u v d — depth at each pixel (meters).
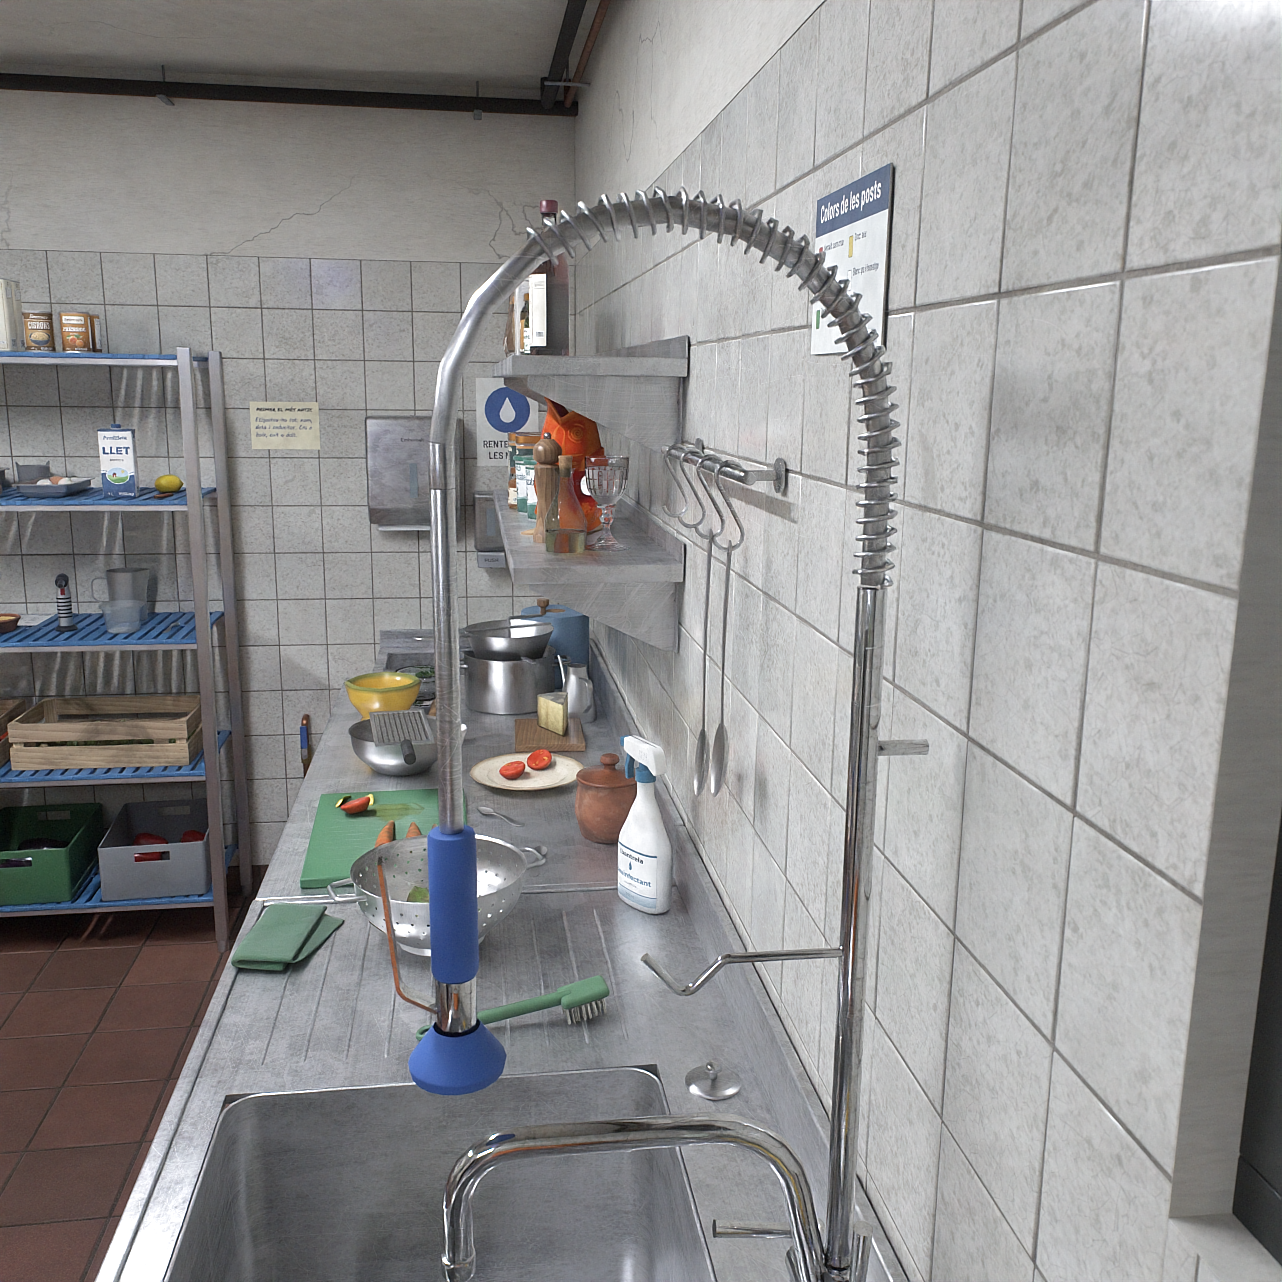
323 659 3.943
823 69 1.165
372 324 3.749
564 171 3.737
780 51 1.325
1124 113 0.639
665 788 2.160
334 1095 1.408
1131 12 0.632
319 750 2.685
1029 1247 0.773
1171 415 0.601
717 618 1.711
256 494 3.805
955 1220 0.892
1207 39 0.568
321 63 3.413
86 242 3.587
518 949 1.755
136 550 3.789
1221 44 0.558
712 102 1.686
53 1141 2.743
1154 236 0.613
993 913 0.816
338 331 3.739
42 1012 3.295
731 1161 1.284
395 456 3.712
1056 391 0.716
